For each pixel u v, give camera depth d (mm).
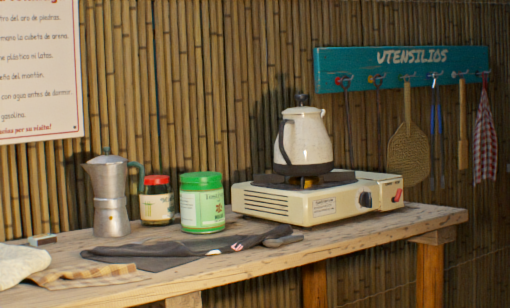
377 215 2022
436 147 2932
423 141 2792
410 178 2754
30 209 2006
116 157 1890
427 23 2876
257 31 2382
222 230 1920
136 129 2150
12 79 1895
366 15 2667
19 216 1943
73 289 1438
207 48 2274
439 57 2873
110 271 1522
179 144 2231
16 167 1991
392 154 2692
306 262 1692
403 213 2031
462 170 3042
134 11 2121
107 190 1874
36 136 1943
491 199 3186
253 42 2384
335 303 2643
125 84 2122
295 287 2540
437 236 1994
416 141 2768
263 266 1619
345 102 2535
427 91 2883
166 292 1477
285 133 1976
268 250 1697
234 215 2103
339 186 1942
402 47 2744
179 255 1650
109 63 2082
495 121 3169
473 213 3108
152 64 2164
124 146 2123
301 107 1991
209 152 2302
